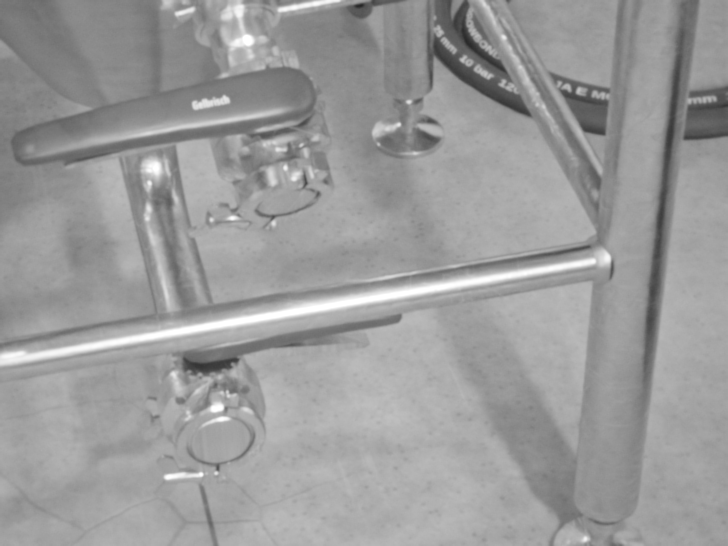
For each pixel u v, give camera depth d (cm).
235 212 118.2
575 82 228.7
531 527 176.5
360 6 247.4
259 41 118.0
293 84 110.9
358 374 193.4
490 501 179.2
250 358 195.6
